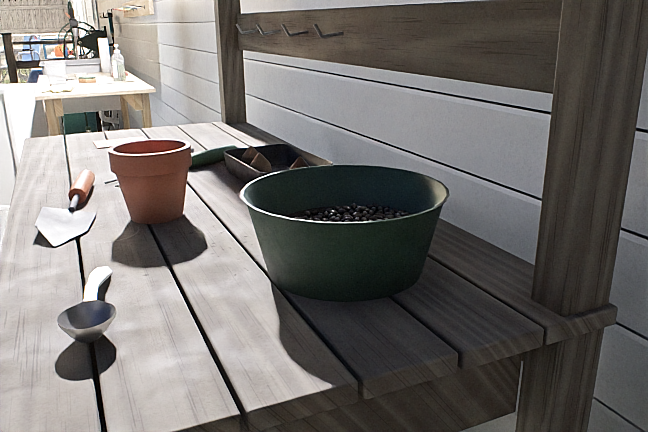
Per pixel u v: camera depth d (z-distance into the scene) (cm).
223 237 74.4
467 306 55.7
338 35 96.0
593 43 46.1
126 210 85.6
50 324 53.4
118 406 41.8
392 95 96.6
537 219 70.0
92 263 66.9
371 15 86.8
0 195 369.8
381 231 53.3
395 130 97.3
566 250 51.9
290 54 118.7
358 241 53.4
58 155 122.2
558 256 52.9
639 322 58.7
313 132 129.6
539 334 51.5
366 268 55.1
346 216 65.5
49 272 64.6
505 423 81.3
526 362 59.0
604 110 48.0
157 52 308.9
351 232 52.8
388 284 57.1
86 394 43.2
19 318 54.5
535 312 54.4
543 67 57.5
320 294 57.1
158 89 323.3
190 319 54.0
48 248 71.5
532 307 55.3
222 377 47.7
